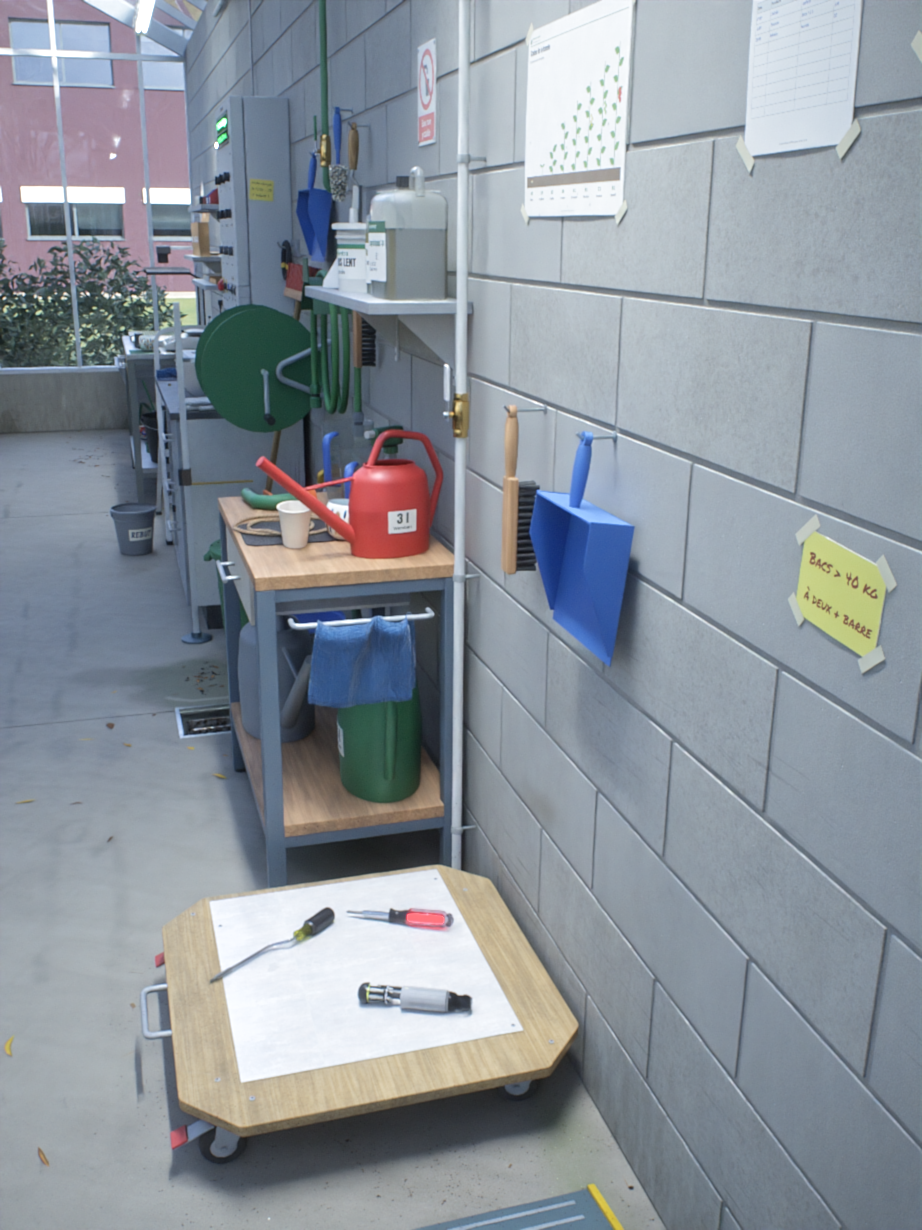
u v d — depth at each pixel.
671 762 1.678
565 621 1.912
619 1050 1.947
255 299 4.531
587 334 1.838
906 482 1.124
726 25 1.367
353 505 2.540
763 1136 1.496
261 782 2.810
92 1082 2.123
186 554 4.455
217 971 2.219
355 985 2.181
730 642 1.480
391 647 2.477
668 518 1.619
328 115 3.660
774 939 1.432
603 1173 1.929
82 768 3.374
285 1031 2.052
